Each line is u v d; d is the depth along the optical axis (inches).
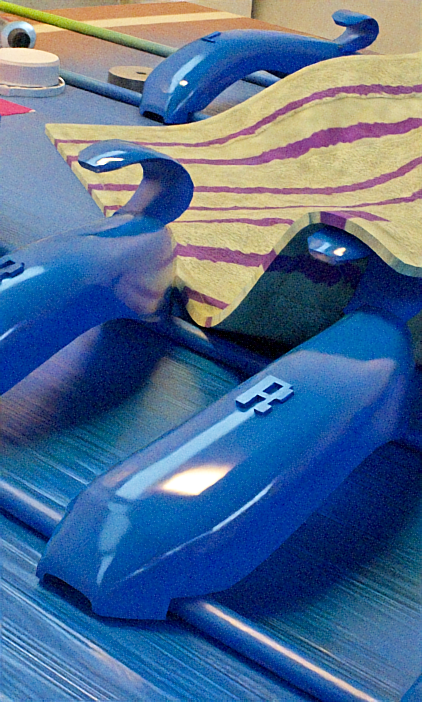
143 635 12.75
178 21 42.97
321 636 13.08
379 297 17.14
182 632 12.87
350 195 26.35
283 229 22.89
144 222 18.53
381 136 28.26
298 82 29.42
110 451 16.04
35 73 31.40
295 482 13.37
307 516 13.70
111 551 12.85
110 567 12.80
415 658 12.91
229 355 18.56
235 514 12.95
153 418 16.97
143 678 12.13
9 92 31.19
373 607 13.66
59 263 16.47
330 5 83.21
